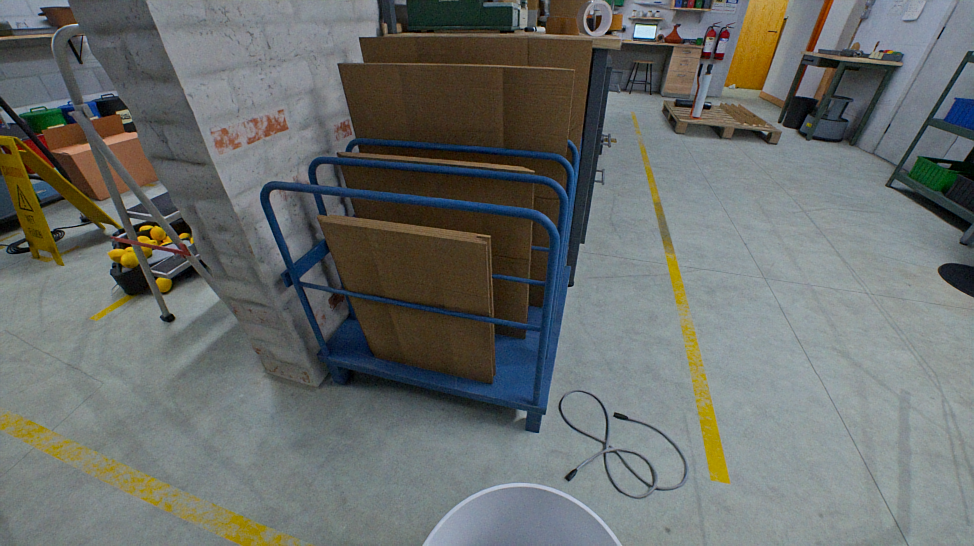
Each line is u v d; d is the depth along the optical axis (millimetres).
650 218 2014
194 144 651
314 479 853
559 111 774
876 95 3184
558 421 999
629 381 1110
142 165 2370
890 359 1167
